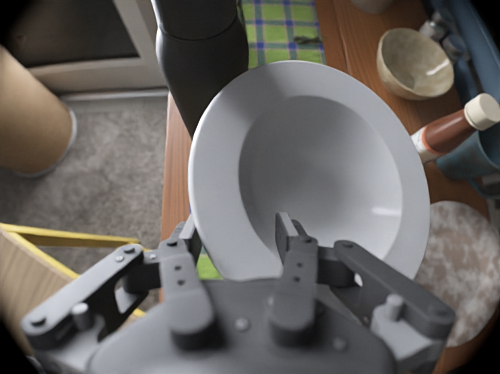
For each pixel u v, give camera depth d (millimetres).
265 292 84
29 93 836
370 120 201
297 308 65
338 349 60
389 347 61
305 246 114
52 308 70
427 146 281
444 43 370
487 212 364
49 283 338
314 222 194
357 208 204
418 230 185
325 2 461
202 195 142
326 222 197
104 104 1192
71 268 986
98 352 58
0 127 747
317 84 192
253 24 435
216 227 140
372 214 198
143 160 1125
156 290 985
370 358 57
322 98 192
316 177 205
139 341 63
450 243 341
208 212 140
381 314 80
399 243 178
